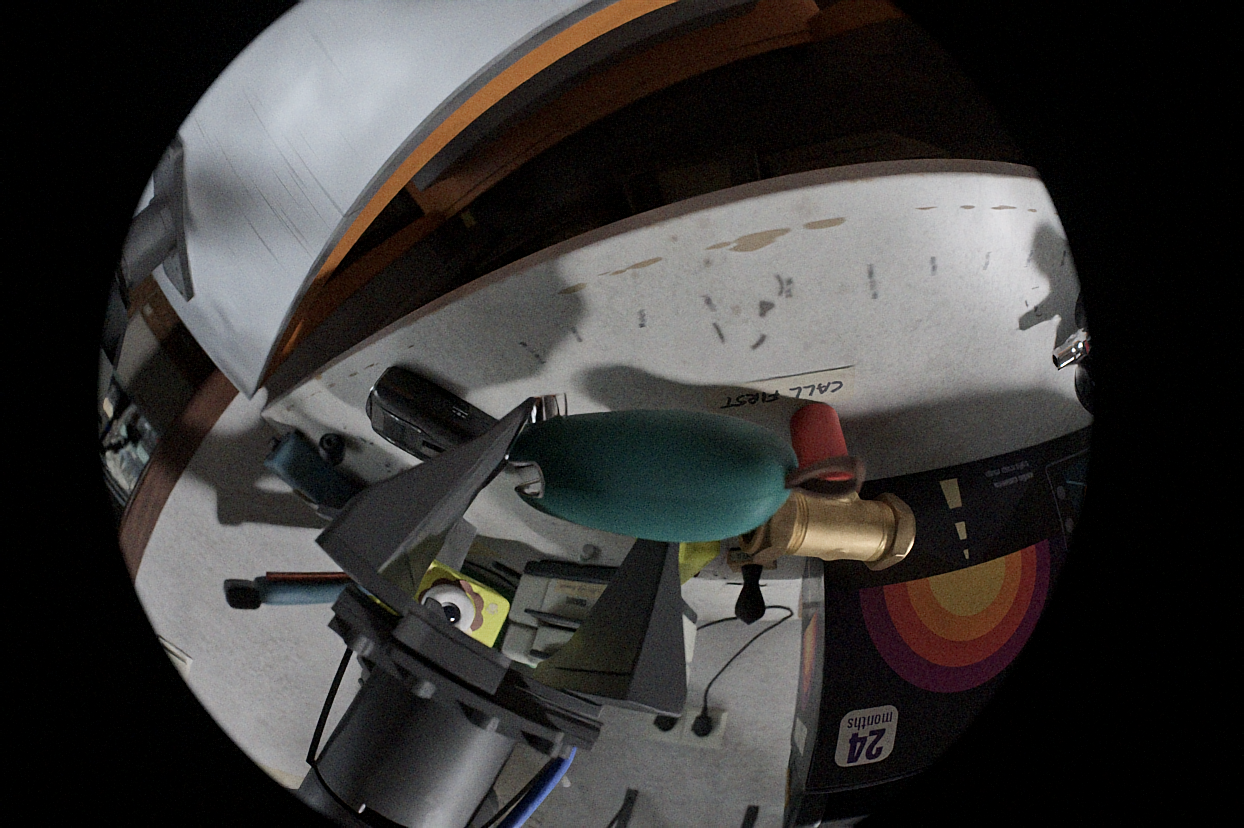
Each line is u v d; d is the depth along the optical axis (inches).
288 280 6.30
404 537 3.18
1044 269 2.44
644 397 7.48
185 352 42.60
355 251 26.59
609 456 3.81
